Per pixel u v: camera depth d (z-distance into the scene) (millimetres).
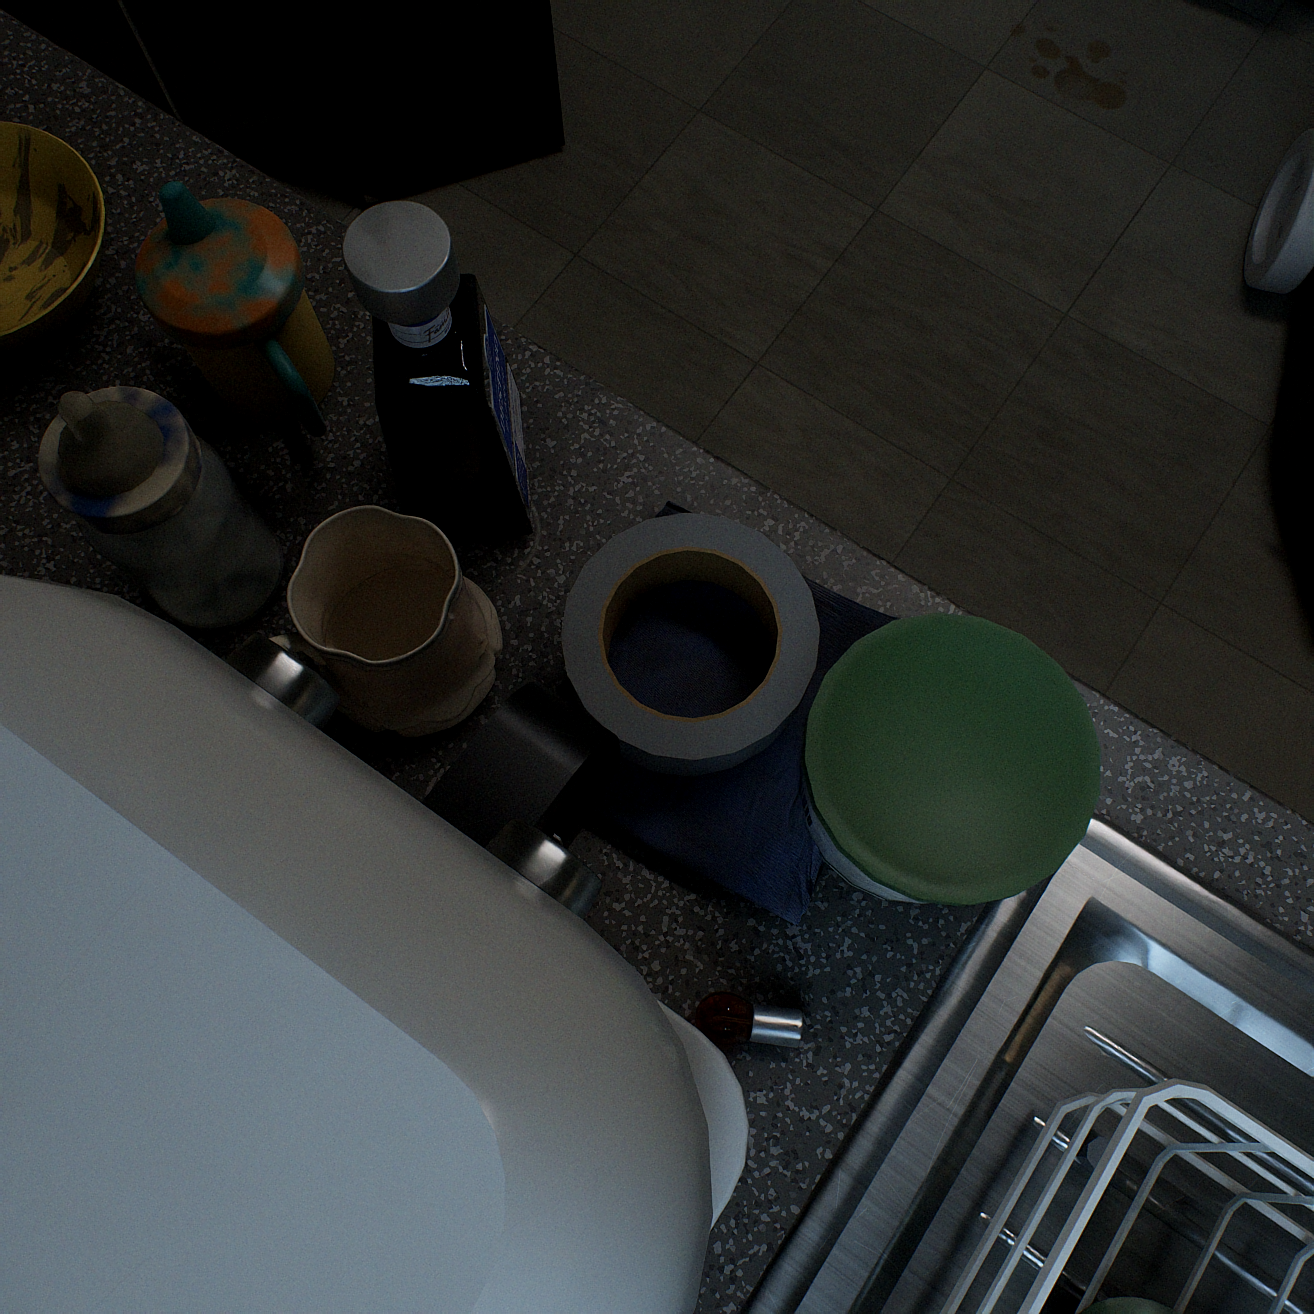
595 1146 240
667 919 551
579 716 449
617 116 1827
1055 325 1708
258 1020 239
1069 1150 459
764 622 571
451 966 250
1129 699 1533
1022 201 1775
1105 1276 508
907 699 492
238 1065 237
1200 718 1525
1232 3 1888
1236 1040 537
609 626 564
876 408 1667
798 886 541
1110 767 573
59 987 242
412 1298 224
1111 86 1839
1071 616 1569
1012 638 499
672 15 1887
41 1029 239
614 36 1875
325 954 245
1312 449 1504
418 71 1582
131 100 699
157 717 269
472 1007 245
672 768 544
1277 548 1598
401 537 533
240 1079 236
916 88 1841
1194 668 1546
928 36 1872
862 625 556
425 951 250
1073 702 492
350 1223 228
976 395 1673
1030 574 1588
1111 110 1826
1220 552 1597
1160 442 1648
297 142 1813
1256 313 1712
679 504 617
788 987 541
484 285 1733
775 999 540
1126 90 1837
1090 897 551
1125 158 1798
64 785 255
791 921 547
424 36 1538
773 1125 523
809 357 1693
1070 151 1802
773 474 1636
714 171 1794
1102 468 1636
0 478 623
